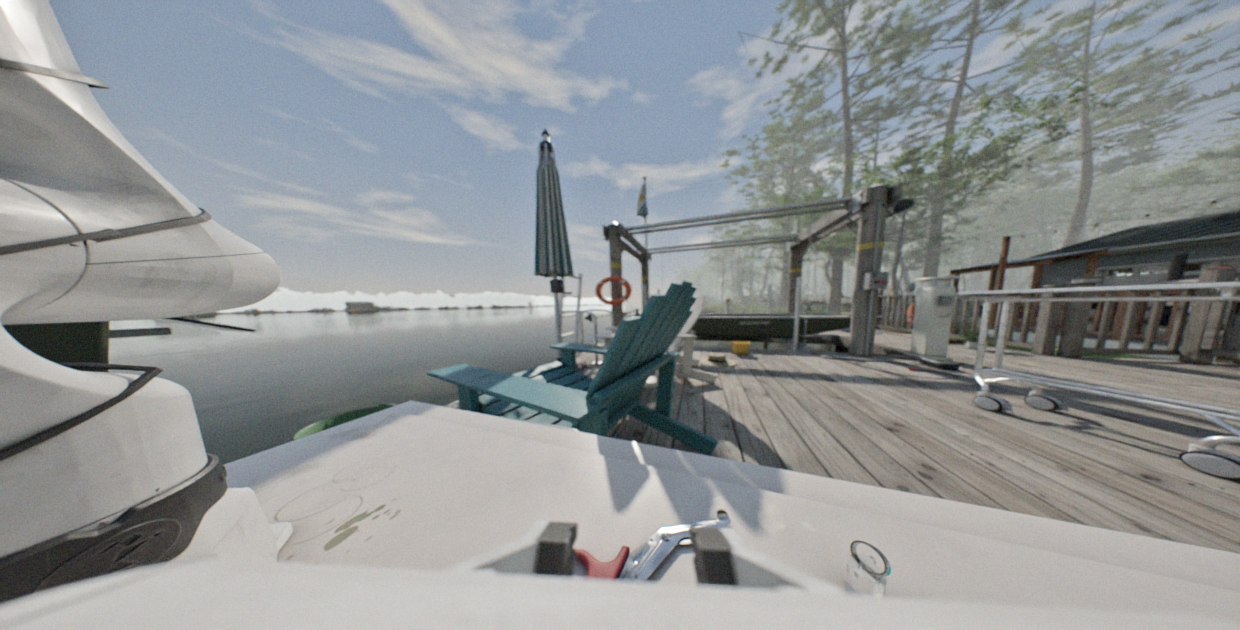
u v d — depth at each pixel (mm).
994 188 12197
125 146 142
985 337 1428
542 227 1578
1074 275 9422
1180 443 1022
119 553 125
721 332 3757
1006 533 221
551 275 1772
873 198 2486
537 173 1551
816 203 2849
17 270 107
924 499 260
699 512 238
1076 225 11221
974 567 185
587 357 2910
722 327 3701
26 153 122
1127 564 194
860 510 248
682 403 1529
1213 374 1870
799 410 1398
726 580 62
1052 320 2516
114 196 138
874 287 2492
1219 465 826
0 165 119
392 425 428
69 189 128
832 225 3525
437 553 204
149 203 149
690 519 231
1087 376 1881
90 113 132
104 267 129
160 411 143
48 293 118
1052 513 706
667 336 912
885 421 1253
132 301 145
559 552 67
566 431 415
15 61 113
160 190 152
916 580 177
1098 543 211
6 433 105
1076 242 11275
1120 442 1041
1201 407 942
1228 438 830
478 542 212
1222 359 2067
